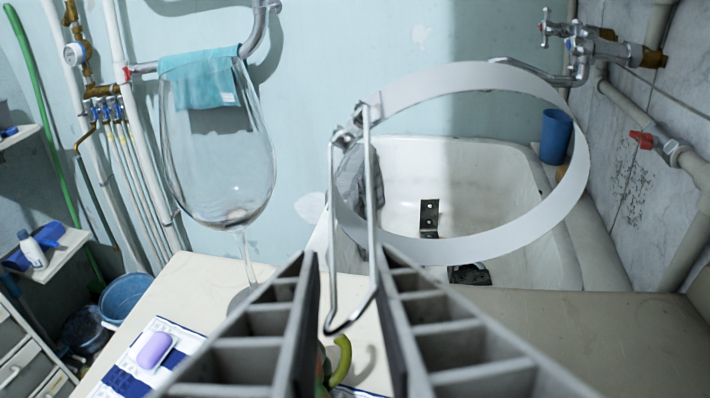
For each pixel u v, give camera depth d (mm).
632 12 421
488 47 745
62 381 987
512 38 720
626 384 239
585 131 643
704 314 275
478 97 810
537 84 108
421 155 848
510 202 806
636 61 370
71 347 1164
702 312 277
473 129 853
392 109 111
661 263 358
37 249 972
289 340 54
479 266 723
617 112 498
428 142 831
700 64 301
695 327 272
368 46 805
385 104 114
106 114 951
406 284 79
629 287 419
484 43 742
